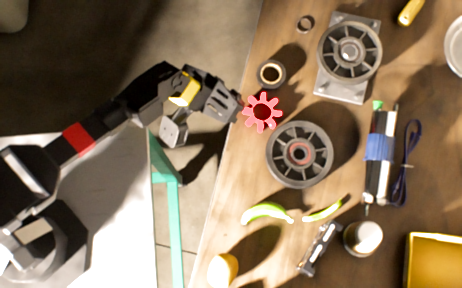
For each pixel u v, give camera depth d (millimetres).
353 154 1344
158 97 1056
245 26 2348
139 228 1381
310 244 1312
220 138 2273
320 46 1346
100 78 2321
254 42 1393
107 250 1373
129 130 1420
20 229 1258
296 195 1330
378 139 1291
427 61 1378
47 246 1296
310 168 1325
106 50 2340
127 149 1413
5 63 2338
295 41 1392
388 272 1299
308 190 1332
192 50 2335
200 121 2286
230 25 2349
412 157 1341
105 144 1416
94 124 1042
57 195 1397
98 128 1041
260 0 2365
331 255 1307
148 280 1360
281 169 1326
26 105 2308
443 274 1293
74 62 2334
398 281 1296
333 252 1308
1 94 2317
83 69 2329
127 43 2344
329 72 1335
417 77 1372
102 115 1046
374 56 1348
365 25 1352
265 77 1378
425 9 1399
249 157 1347
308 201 1328
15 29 2324
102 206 1391
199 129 2280
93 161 1409
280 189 1333
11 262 1292
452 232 1311
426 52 1382
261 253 1310
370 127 1313
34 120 2297
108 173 1404
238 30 2345
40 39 2352
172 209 2025
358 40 1348
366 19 1389
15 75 2329
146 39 2345
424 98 1363
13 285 1355
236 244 1314
